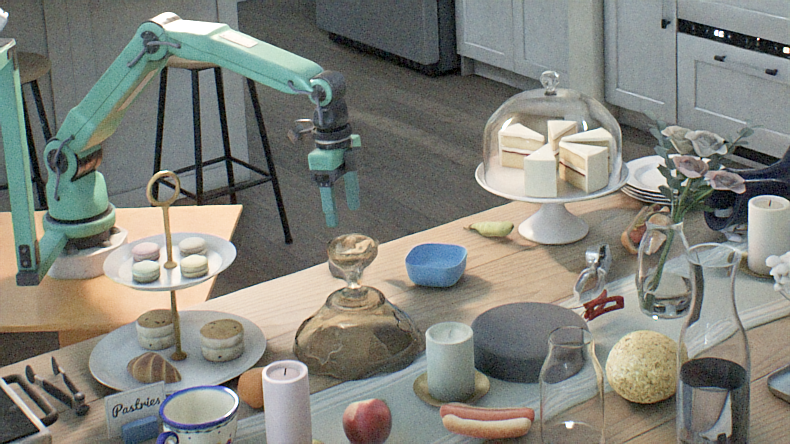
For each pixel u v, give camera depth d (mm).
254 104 4374
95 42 4625
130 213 2962
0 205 4528
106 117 2572
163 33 2474
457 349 1979
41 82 4540
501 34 5877
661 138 2144
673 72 5066
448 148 5276
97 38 4627
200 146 4255
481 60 6013
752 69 4751
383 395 2032
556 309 2175
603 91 5400
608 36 5320
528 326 2124
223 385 2085
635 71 5240
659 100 5161
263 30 7120
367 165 5139
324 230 4568
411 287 2380
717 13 4839
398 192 4864
